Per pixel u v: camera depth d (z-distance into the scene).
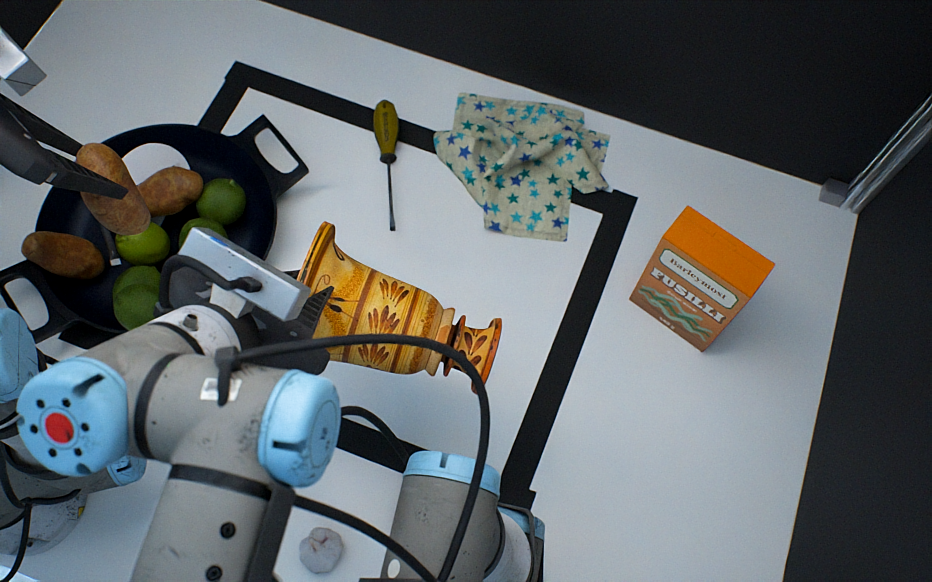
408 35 1.252
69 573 0.949
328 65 1.265
